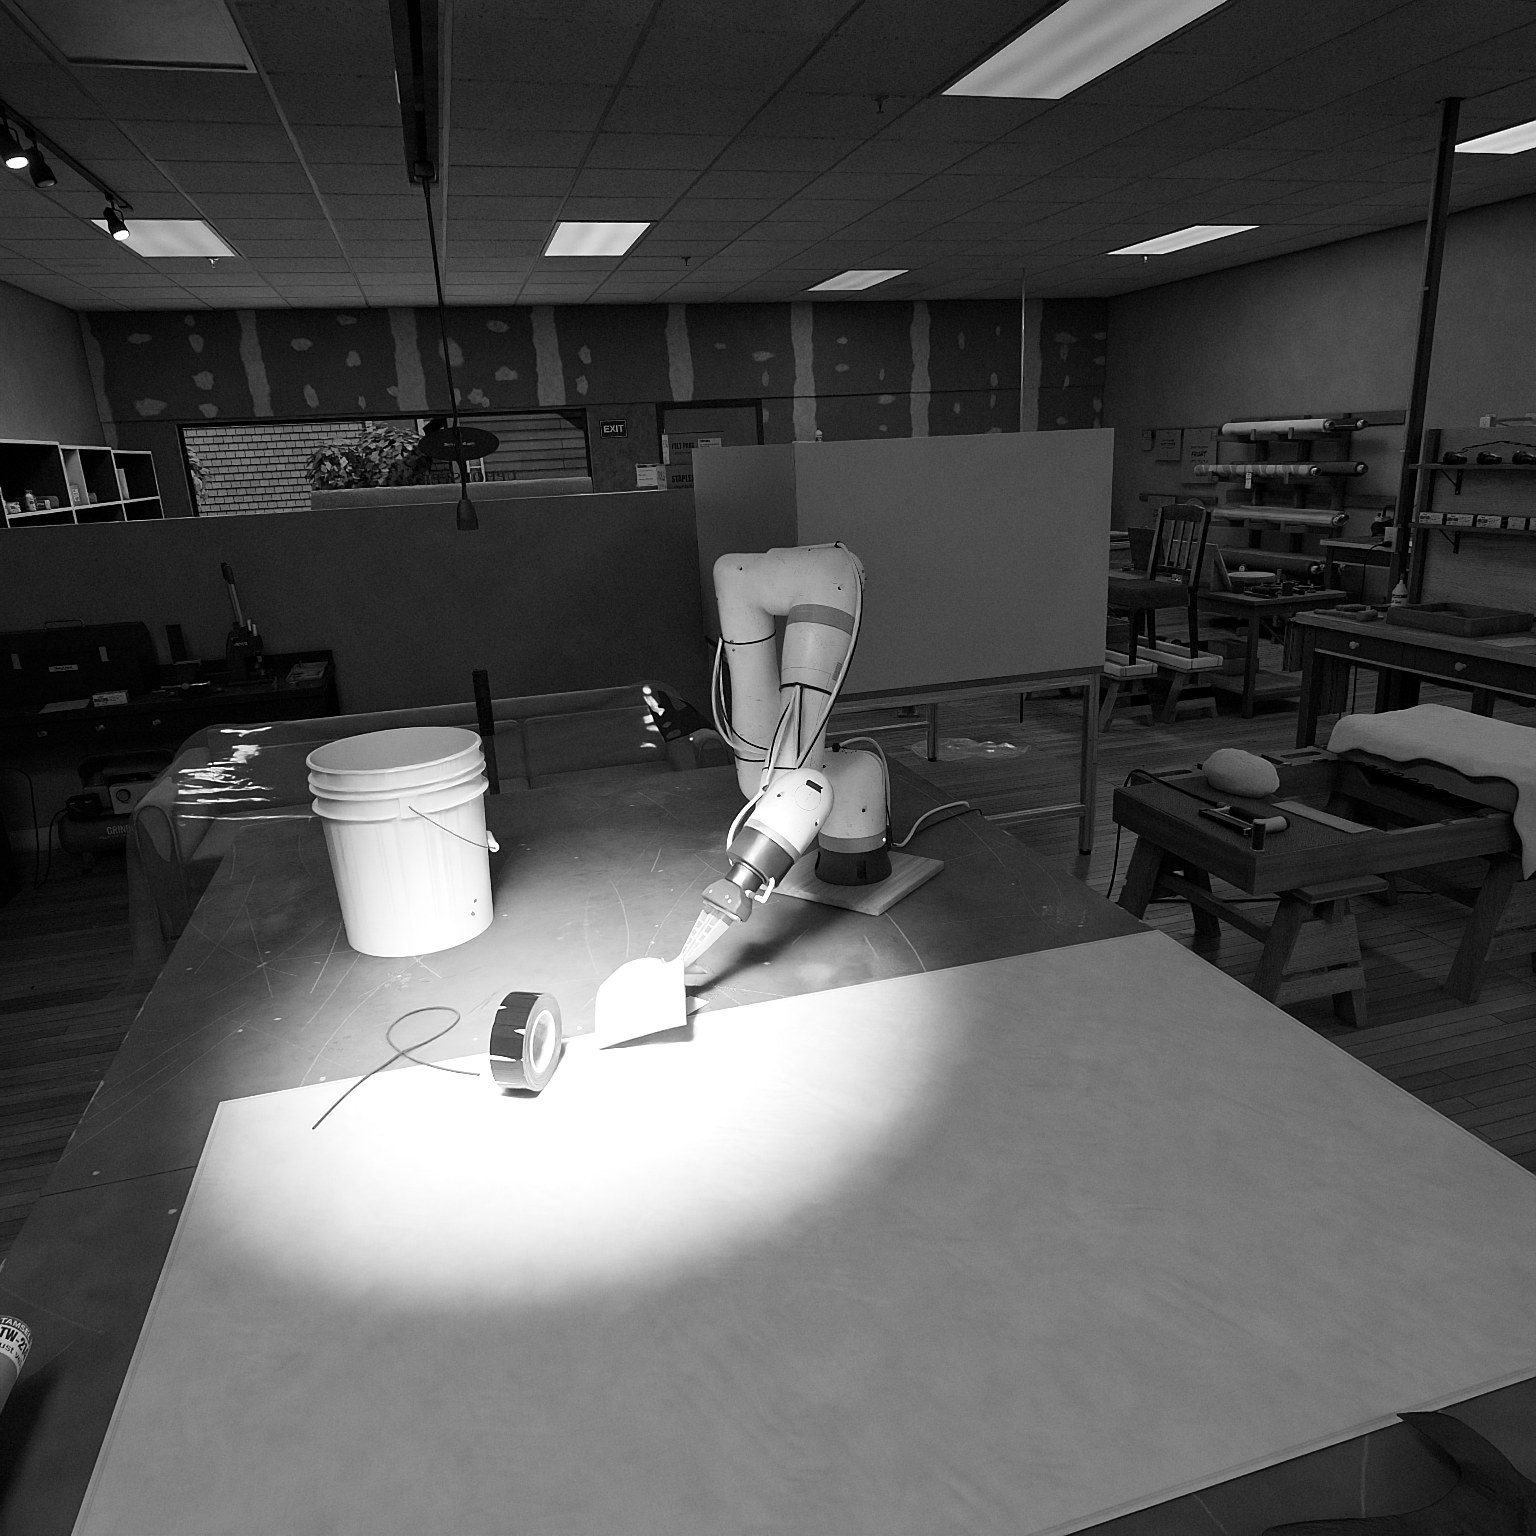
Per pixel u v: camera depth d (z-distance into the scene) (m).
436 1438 0.998
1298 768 3.694
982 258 8.400
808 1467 0.952
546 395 10.038
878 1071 1.543
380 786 1.875
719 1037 1.653
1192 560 6.988
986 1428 0.981
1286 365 9.063
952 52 3.860
